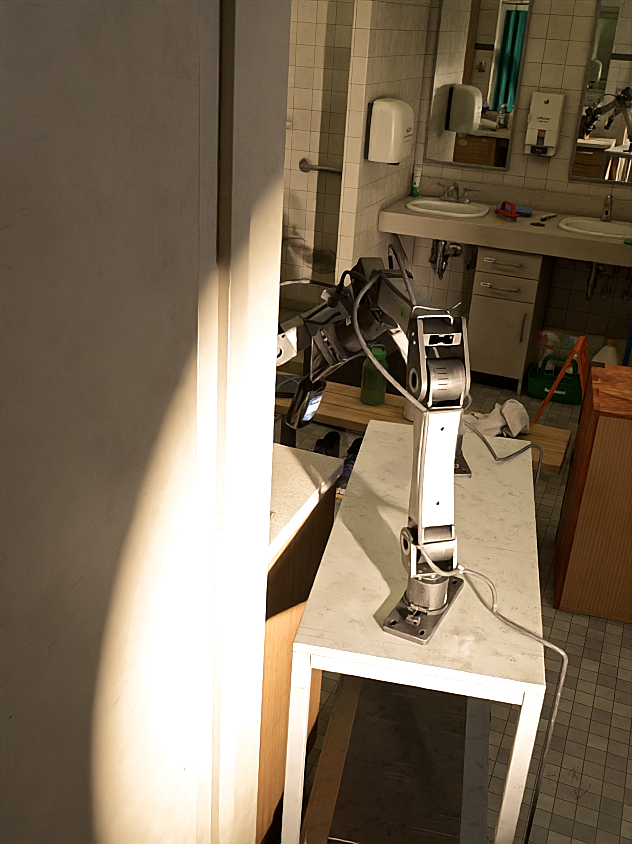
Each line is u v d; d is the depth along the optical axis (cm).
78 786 89.5
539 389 447.9
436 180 480.8
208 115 91.1
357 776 178.7
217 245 98.9
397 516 169.9
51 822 85.9
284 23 103.2
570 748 232.7
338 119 490.6
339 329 161.1
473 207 457.8
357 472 185.3
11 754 77.0
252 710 143.7
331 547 158.6
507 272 431.2
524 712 130.8
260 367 117.6
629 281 460.2
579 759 229.4
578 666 262.9
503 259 429.6
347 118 393.5
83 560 81.6
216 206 96.8
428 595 139.5
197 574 112.2
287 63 106.2
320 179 507.1
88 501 80.4
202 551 112.2
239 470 114.1
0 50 58.8
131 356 82.3
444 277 501.0
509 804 138.3
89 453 78.9
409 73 441.5
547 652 268.0
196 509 102.6
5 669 73.6
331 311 171.2
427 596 139.6
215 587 118.0
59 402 73.1
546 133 443.2
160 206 81.7
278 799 195.0
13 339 66.0
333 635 136.1
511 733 236.4
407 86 442.9
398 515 170.2
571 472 302.5
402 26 416.2
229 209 97.1
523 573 154.7
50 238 67.7
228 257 99.3
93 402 77.8
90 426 78.2
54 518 75.8
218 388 106.2
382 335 407.6
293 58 487.5
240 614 129.5
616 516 270.5
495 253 430.0
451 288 501.8
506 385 459.8
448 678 131.4
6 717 75.1
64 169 67.6
